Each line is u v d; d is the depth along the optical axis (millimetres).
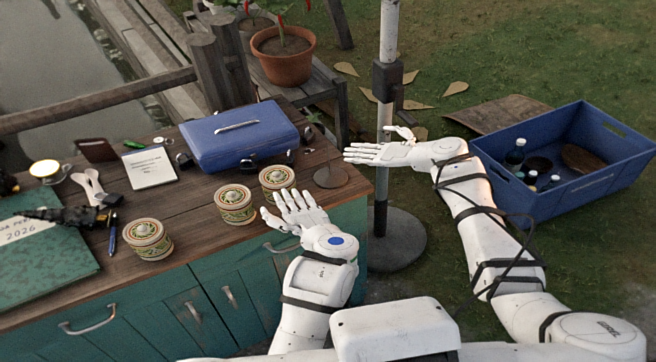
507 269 910
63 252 1244
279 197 1204
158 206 1345
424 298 661
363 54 3137
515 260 911
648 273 2101
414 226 2218
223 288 1440
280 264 1484
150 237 1169
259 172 1408
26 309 1171
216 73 1570
